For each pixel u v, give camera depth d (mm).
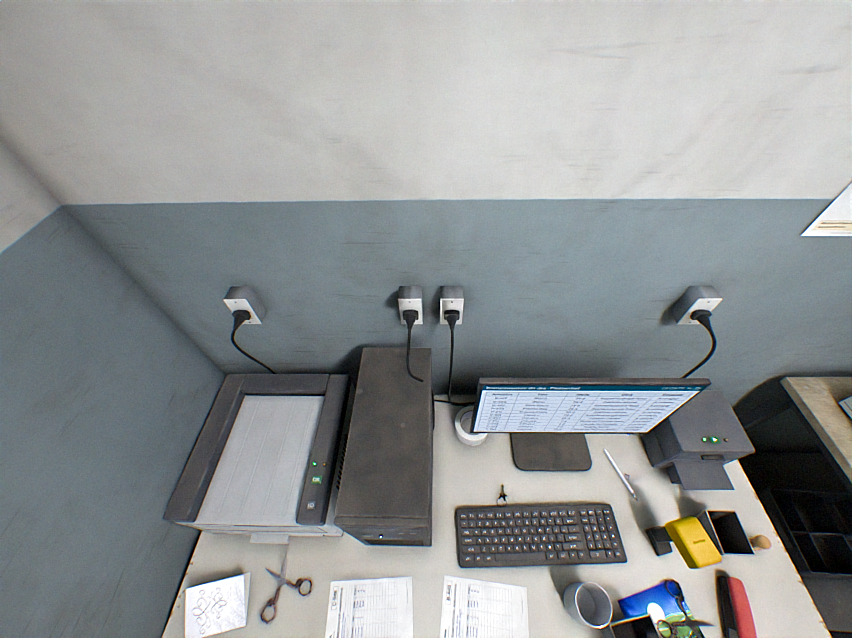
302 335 980
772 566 854
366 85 492
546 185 609
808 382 1047
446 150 564
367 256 745
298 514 755
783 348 994
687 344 985
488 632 787
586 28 438
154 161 584
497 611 812
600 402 815
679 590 829
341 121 531
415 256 743
